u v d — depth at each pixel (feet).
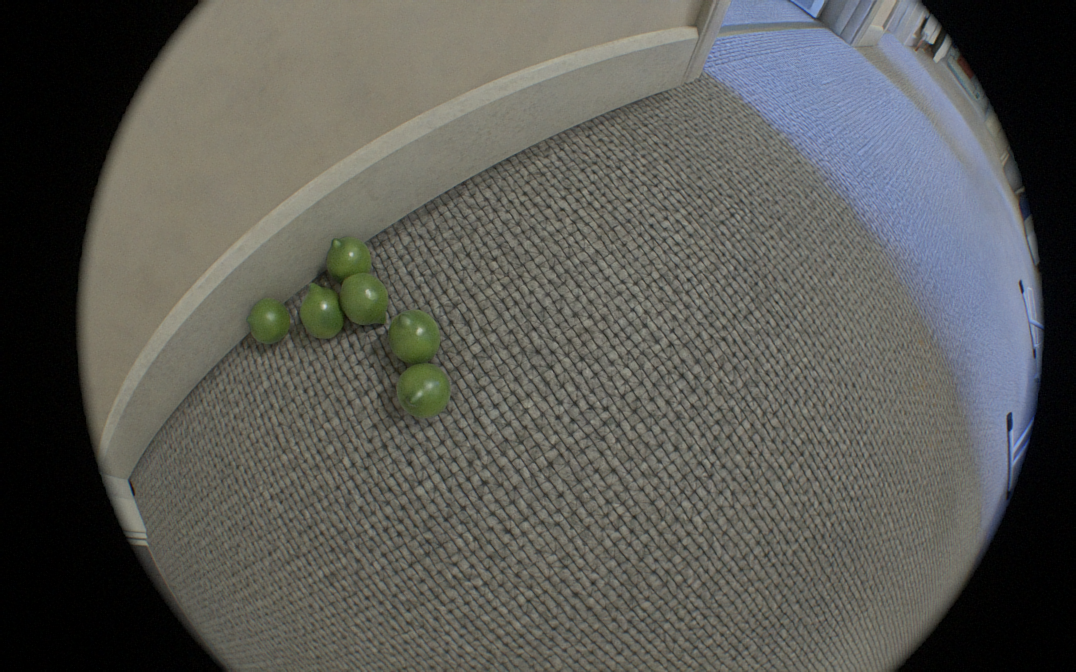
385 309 1.248
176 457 1.036
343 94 0.835
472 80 1.105
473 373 1.280
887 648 0.910
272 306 1.138
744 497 1.217
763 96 1.825
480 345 1.308
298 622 0.926
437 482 1.171
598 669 0.999
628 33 1.276
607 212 1.486
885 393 1.366
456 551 1.109
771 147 1.693
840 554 1.148
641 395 1.299
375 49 0.775
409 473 1.171
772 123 1.755
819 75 2.039
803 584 1.112
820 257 1.525
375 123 1.009
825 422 1.312
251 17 0.414
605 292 1.392
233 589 0.903
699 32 1.408
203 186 0.684
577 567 1.122
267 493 1.081
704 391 1.317
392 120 1.045
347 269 1.205
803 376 1.359
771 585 1.115
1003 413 1.407
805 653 0.993
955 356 1.473
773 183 1.618
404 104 1.020
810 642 1.013
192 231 0.750
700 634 1.053
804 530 1.183
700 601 1.097
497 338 1.319
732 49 1.956
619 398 1.292
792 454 1.269
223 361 1.196
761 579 1.123
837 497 1.224
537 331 1.335
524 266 1.398
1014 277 1.944
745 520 1.192
